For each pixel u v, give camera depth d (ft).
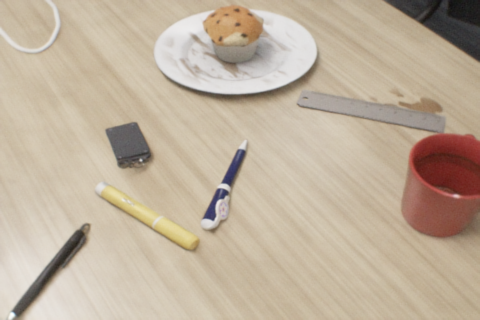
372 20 2.778
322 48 2.616
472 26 6.860
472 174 1.904
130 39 2.674
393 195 2.025
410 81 2.456
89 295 1.754
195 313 1.714
